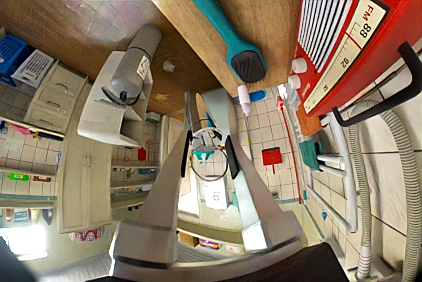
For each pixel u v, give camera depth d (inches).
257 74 8.41
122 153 61.21
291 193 42.35
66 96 25.28
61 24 12.42
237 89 11.55
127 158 63.62
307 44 4.79
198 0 3.52
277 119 58.68
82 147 30.50
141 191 63.66
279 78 10.23
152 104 75.99
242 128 64.92
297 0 3.79
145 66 24.21
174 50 38.89
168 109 86.78
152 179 74.56
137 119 40.21
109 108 23.24
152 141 89.90
